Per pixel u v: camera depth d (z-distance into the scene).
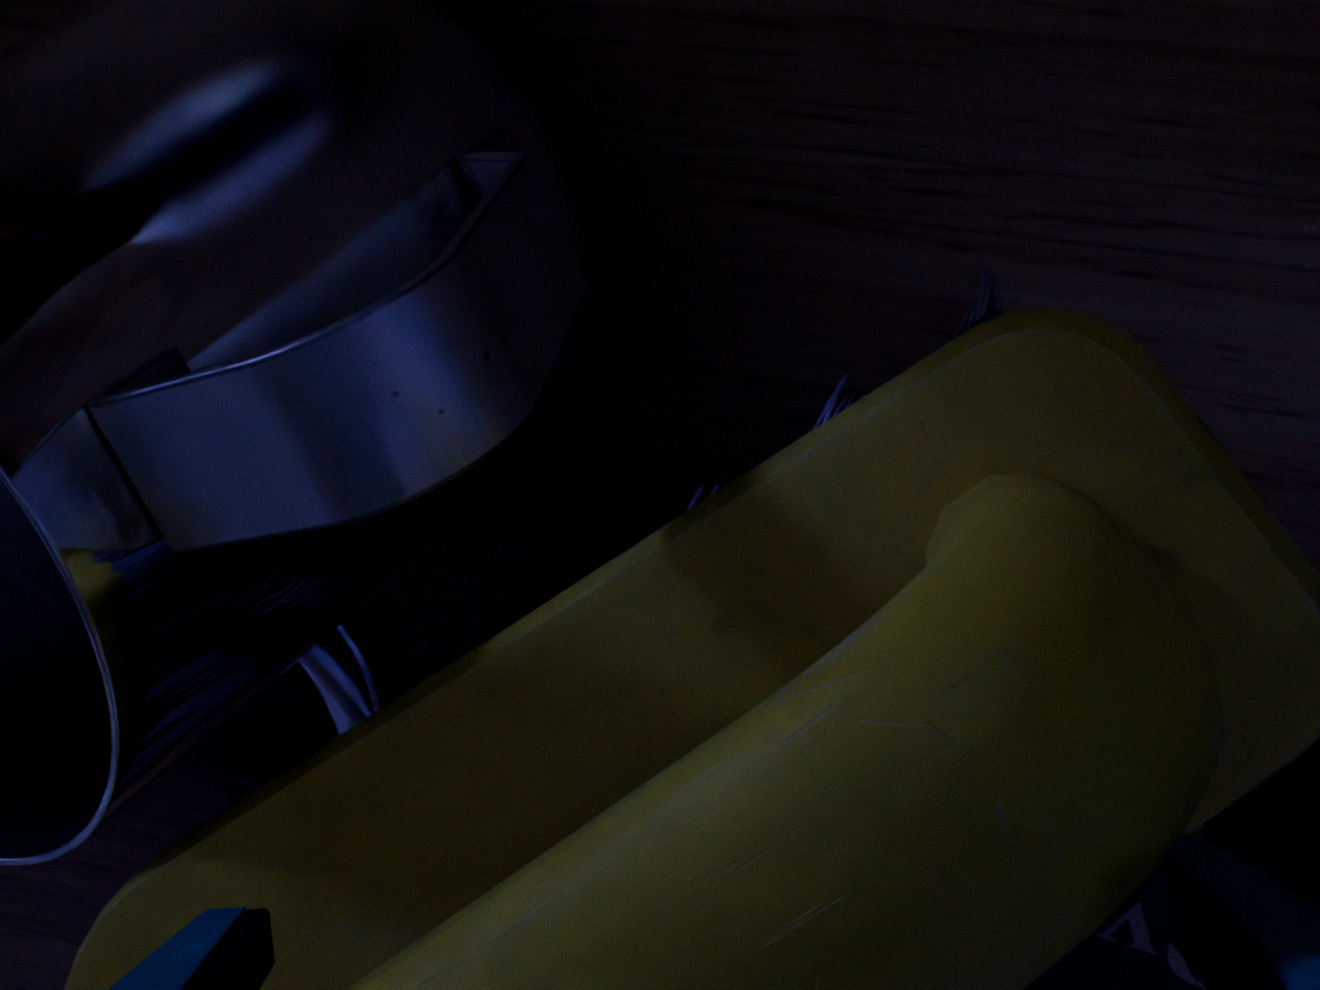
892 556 0.159
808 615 0.163
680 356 0.263
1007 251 0.233
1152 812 0.120
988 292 0.174
